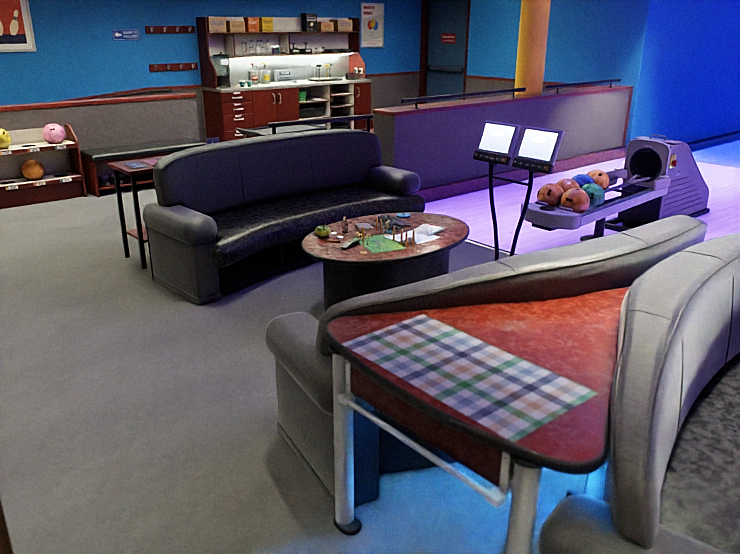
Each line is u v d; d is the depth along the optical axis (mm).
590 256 2623
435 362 2087
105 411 3242
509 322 2368
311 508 2603
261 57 9723
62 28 8100
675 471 2120
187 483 2741
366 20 11000
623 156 9314
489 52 10771
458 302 2491
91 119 7273
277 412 3239
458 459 1889
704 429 2349
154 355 3785
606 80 8723
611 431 1723
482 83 11023
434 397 1894
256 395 3385
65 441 3010
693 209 6428
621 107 9053
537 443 1690
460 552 2390
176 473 2801
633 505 1589
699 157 9348
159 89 9075
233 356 3777
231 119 9293
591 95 8505
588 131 8690
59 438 3032
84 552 2384
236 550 2395
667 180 5773
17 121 6807
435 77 11931
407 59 11822
